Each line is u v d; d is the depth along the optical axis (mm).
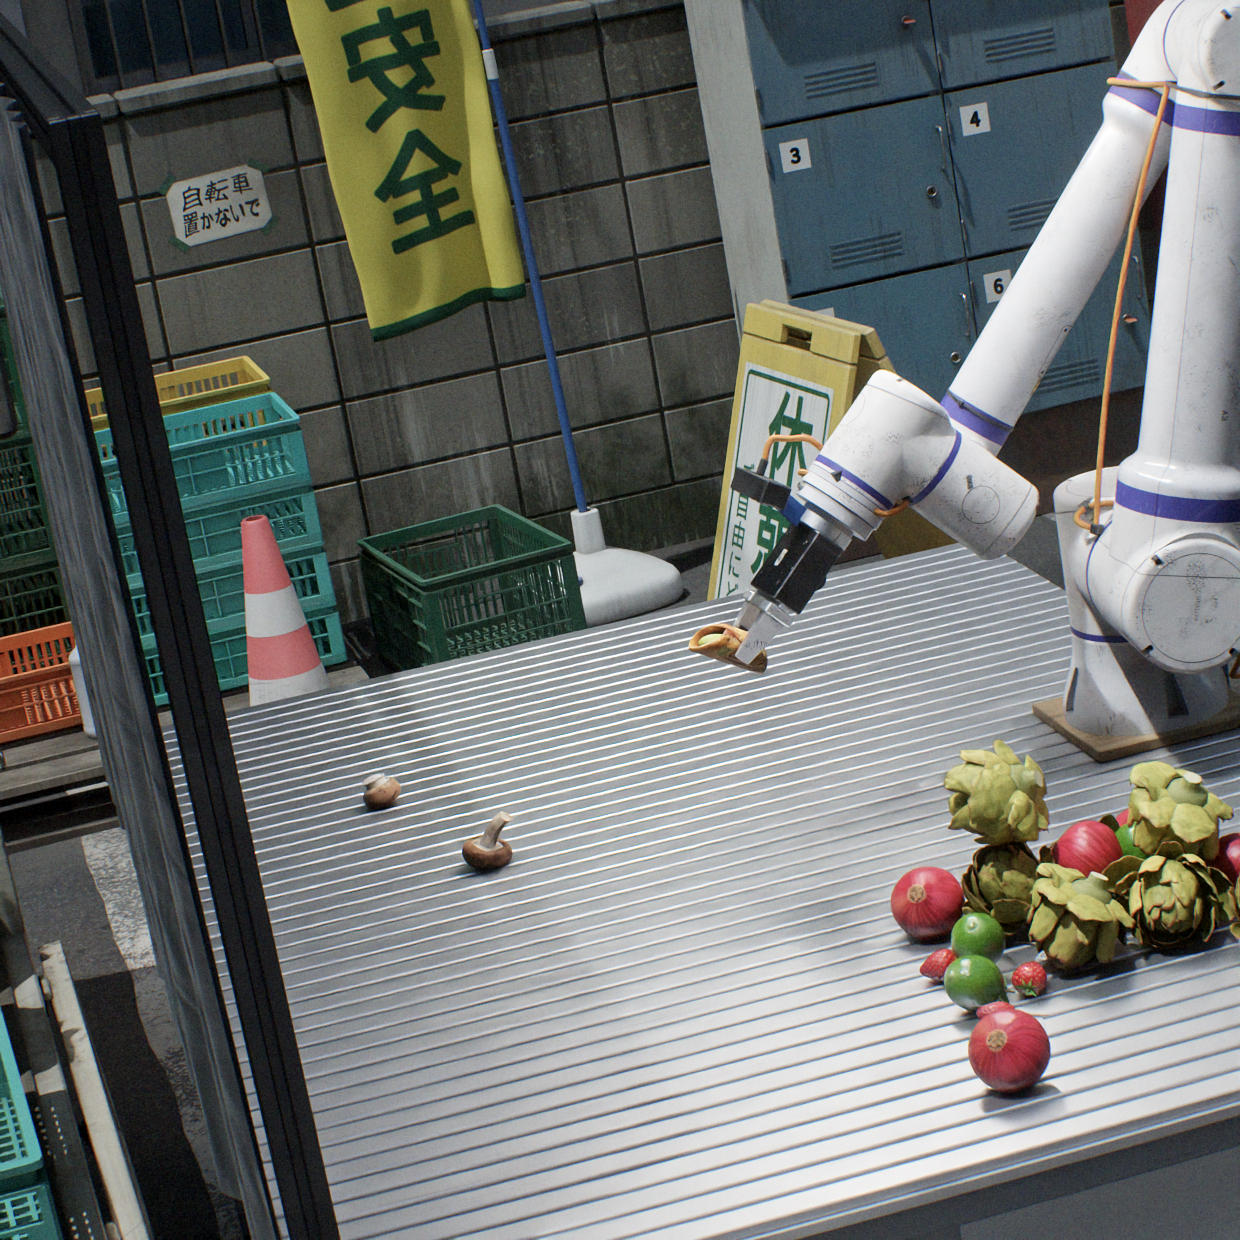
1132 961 3054
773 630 3376
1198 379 3369
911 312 7445
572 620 7033
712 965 3227
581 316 7804
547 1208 2755
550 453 7864
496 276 7326
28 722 6785
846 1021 3035
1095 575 3524
